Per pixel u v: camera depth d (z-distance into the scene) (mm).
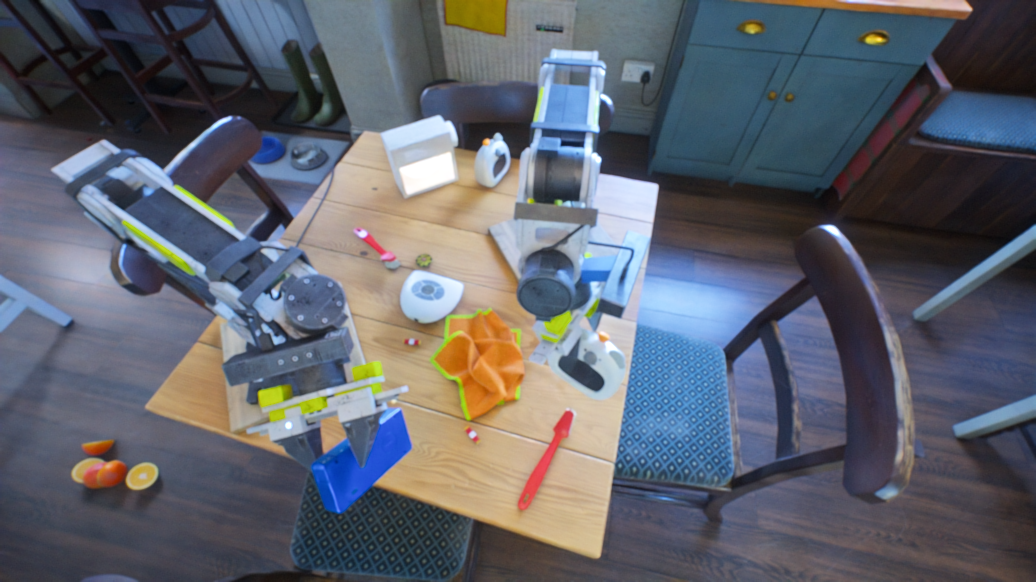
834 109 1797
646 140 2445
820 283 876
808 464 778
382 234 1044
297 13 2340
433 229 1052
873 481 625
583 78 2296
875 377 715
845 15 1524
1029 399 1286
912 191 1883
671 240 2021
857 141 1877
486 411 789
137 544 1337
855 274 799
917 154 1747
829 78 1706
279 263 495
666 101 2017
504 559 1307
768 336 1022
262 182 1190
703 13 1610
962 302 1814
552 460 745
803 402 1576
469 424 782
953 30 1760
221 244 527
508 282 960
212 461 1475
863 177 1877
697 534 1340
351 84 2102
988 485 1413
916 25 1505
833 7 1497
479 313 882
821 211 2120
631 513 1375
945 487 1411
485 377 794
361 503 950
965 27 1744
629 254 521
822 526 1350
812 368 1651
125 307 1834
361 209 1093
